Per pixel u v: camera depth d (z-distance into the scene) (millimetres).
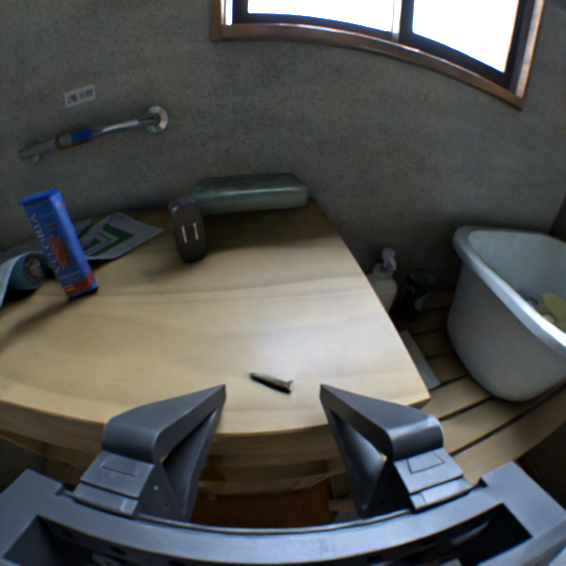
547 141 381
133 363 143
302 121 356
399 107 348
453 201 476
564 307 401
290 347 166
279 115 346
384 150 397
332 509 549
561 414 265
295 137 372
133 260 251
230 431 114
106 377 130
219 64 281
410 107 348
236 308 197
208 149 364
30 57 186
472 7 237
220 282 224
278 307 200
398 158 408
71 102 256
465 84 315
